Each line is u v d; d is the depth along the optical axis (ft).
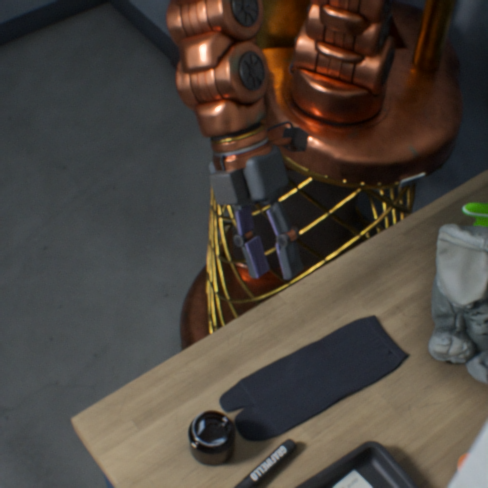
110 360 6.547
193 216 7.608
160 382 3.174
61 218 7.386
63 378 6.377
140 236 7.379
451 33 5.459
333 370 3.296
